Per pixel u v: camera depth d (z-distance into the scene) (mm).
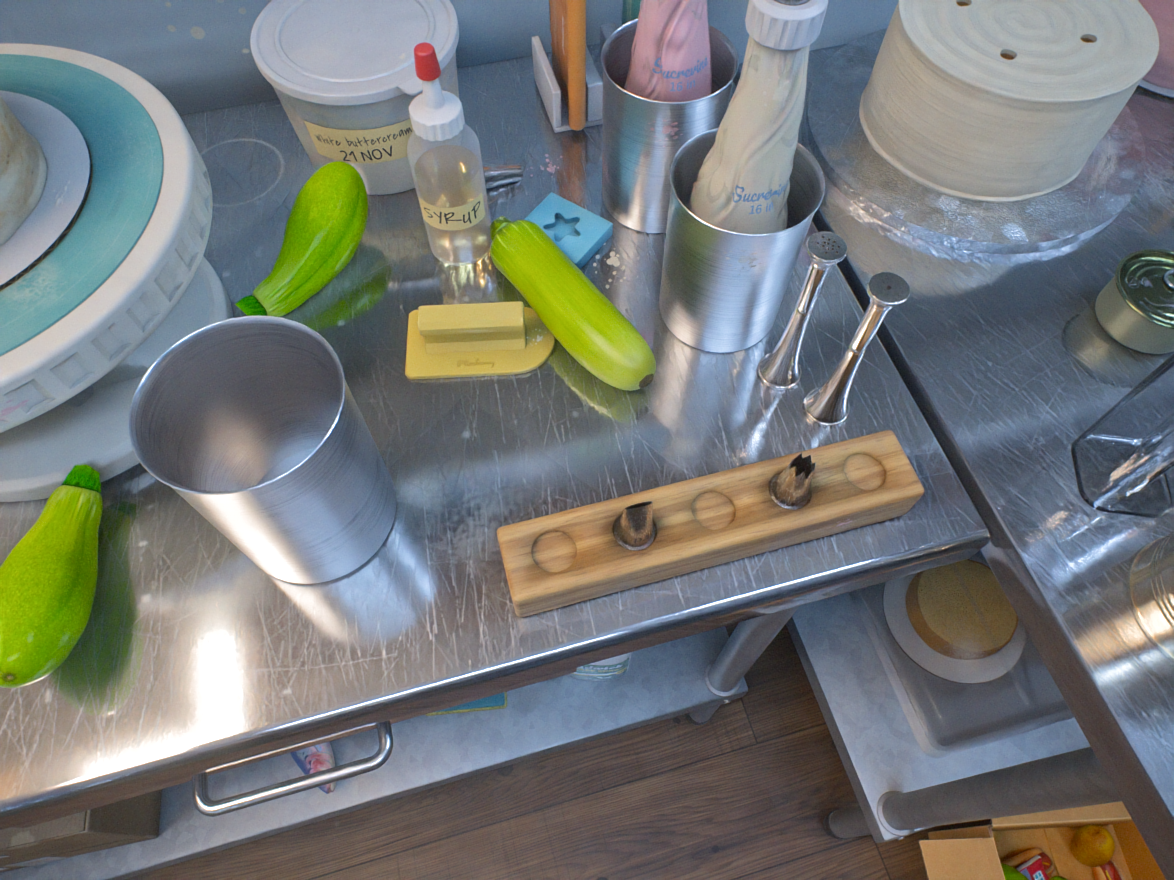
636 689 1098
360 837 1275
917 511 551
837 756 1335
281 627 511
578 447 576
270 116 754
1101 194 684
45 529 501
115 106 517
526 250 609
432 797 1304
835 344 622
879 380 605
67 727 481
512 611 516
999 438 579
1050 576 527
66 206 468
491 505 553
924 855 1066
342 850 1266
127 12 691
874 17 906
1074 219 670
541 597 486
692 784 1313
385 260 665
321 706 486
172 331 585
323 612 515
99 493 536
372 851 1265
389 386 602
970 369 610
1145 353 617
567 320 581
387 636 508
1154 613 498
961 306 640
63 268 449
